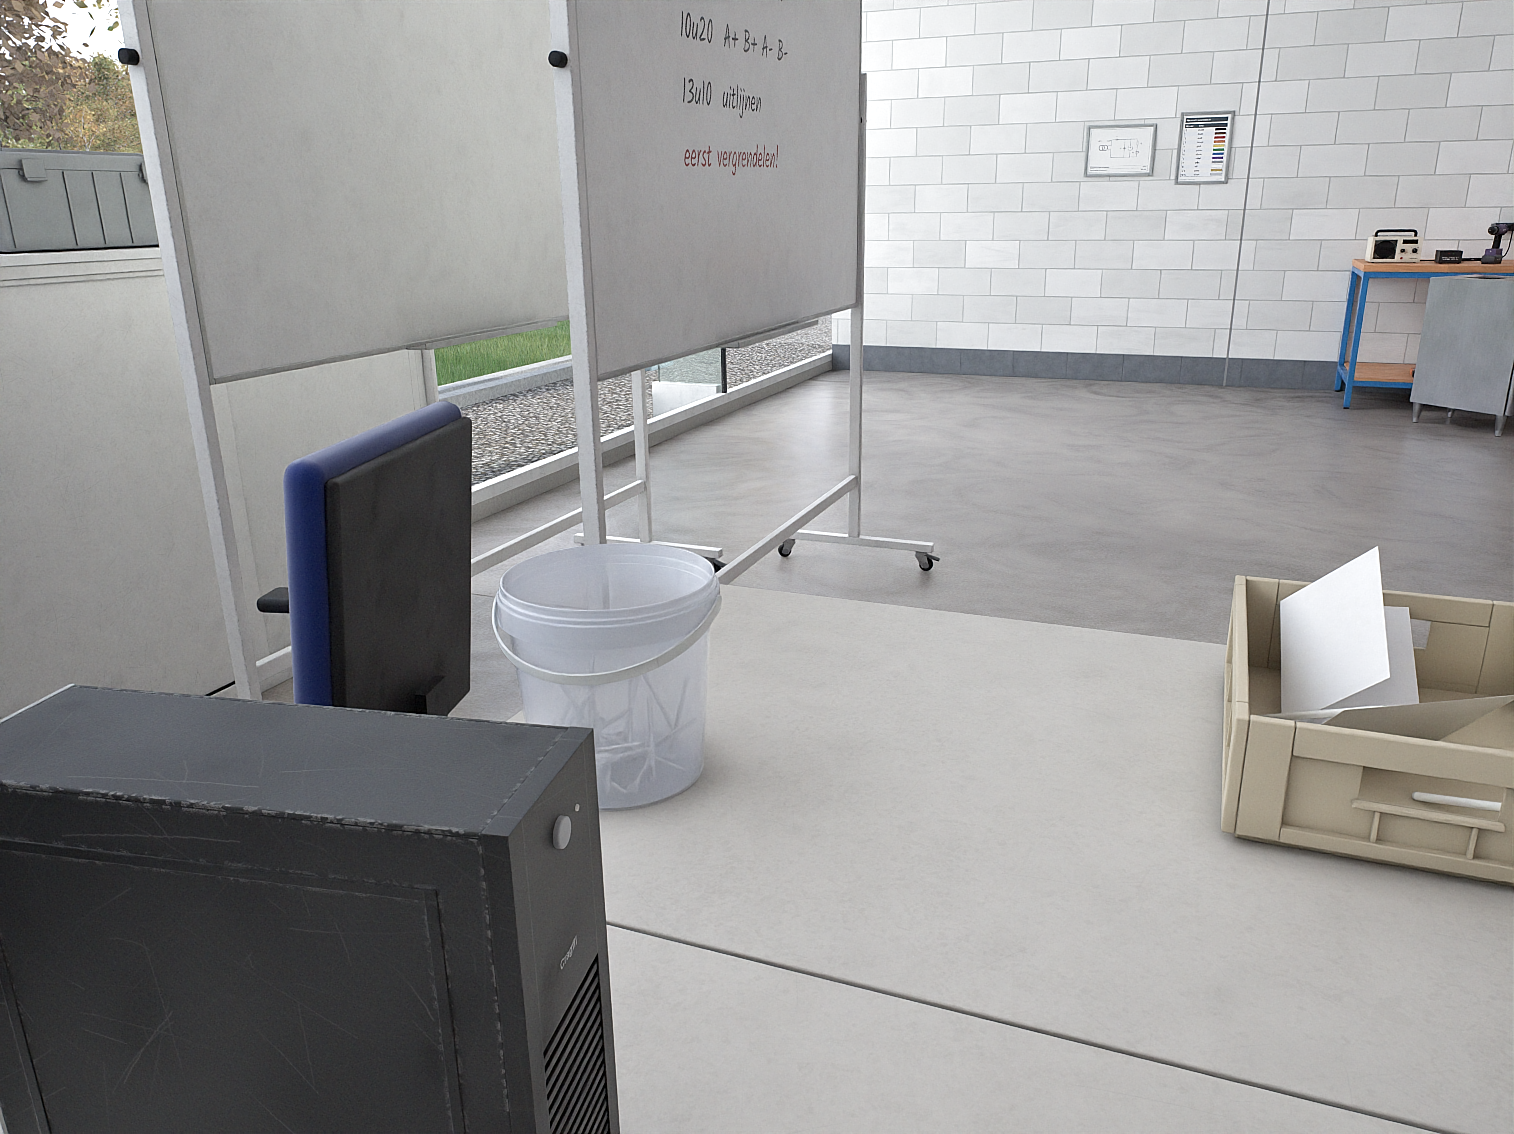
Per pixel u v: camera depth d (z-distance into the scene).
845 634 1.447
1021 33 7.786
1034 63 7.810
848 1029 0.756
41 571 2.493
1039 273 8.208
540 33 3.154
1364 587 1.153
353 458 1.307
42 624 2.508
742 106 2.799
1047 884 0.913
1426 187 7.169
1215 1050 0.733
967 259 8.371
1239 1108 0.686
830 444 6.217
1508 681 1.200
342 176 2.513
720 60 2.656
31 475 2.449
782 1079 0.714
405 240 2.727
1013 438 6.308
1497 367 6.100
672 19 2.416
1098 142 7.801
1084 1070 0.718
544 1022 0.504
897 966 0.818
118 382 2.620
